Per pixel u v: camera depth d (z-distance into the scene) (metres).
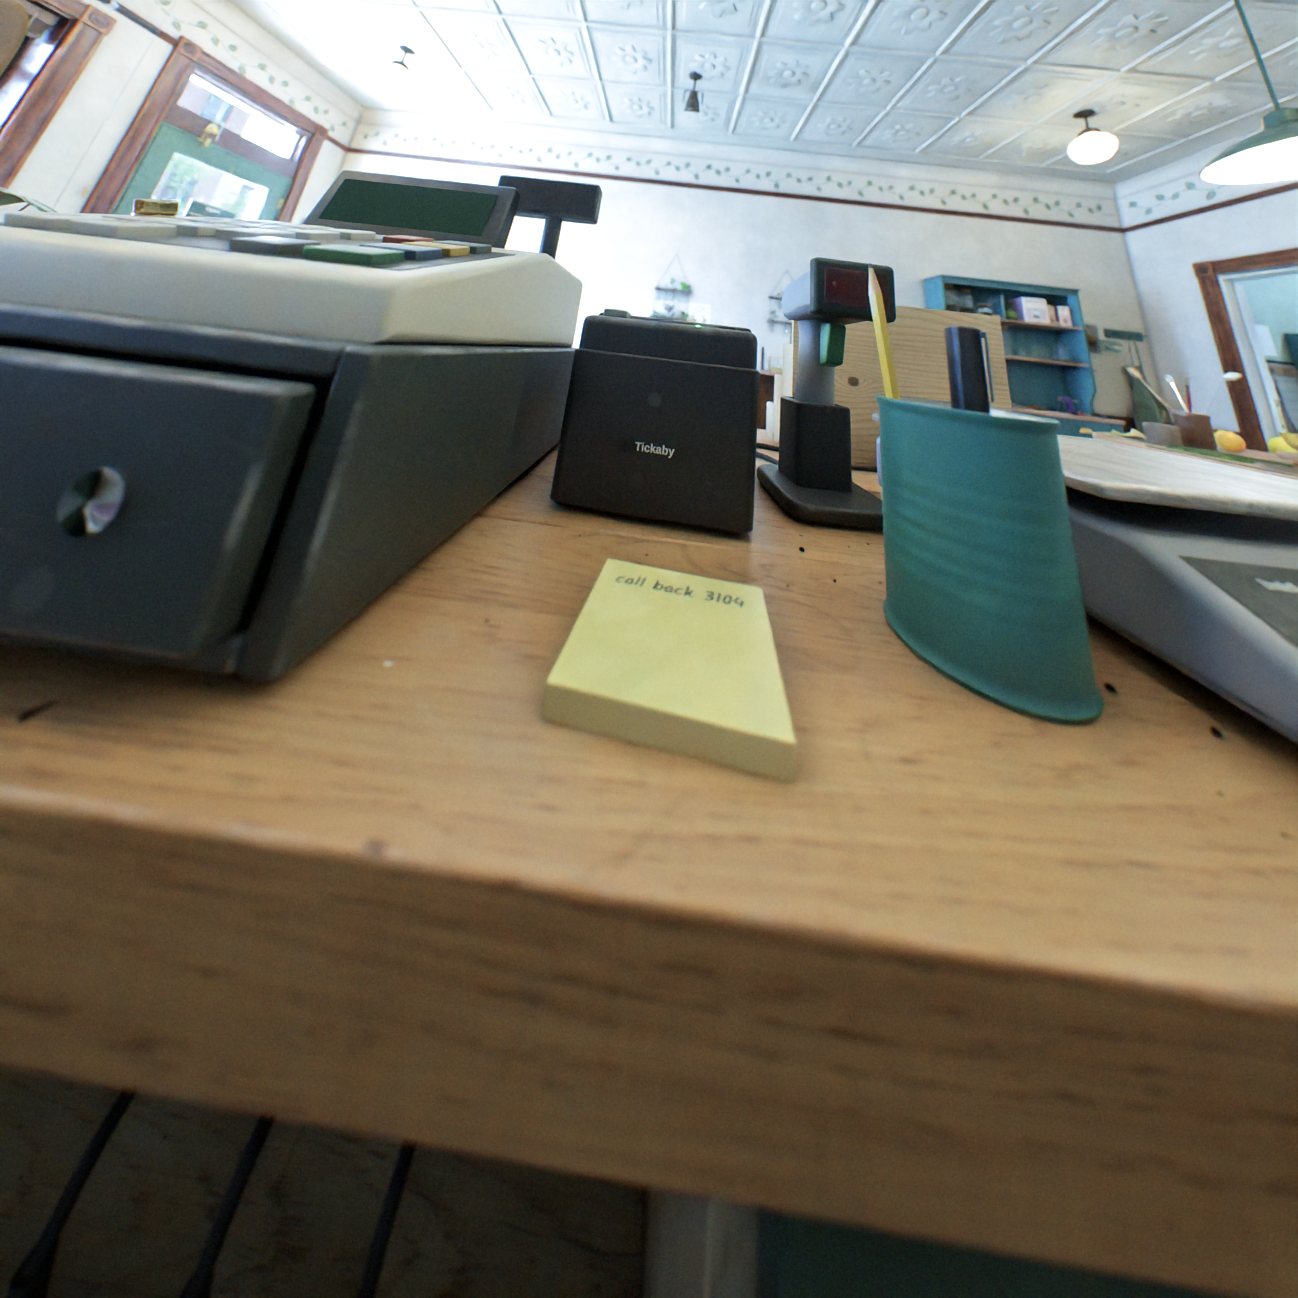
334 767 0.098
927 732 0.127
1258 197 2.909
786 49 2.648
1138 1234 0.070
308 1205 0.185
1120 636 0.192
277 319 0.164
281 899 0.081
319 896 0.082
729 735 0.111
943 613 0.158
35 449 0.118
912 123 3.258
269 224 0.278
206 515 0.113
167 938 0.080
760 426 3.285
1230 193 3.069
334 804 0.091
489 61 3.109
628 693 0.119
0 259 0.171
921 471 0.176
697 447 0.261
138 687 0.112
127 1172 0.187
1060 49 2.401
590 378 0.278
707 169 3.969
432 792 0.095
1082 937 0.083
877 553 0.250
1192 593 0.155
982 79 2.704
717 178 3.941
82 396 0.122
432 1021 0.077
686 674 0.128
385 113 4.070
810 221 3.812
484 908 0.081
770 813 0.099
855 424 0.505
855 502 0.300
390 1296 0.169
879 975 0.078
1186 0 2.027
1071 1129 0.073
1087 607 0.189
